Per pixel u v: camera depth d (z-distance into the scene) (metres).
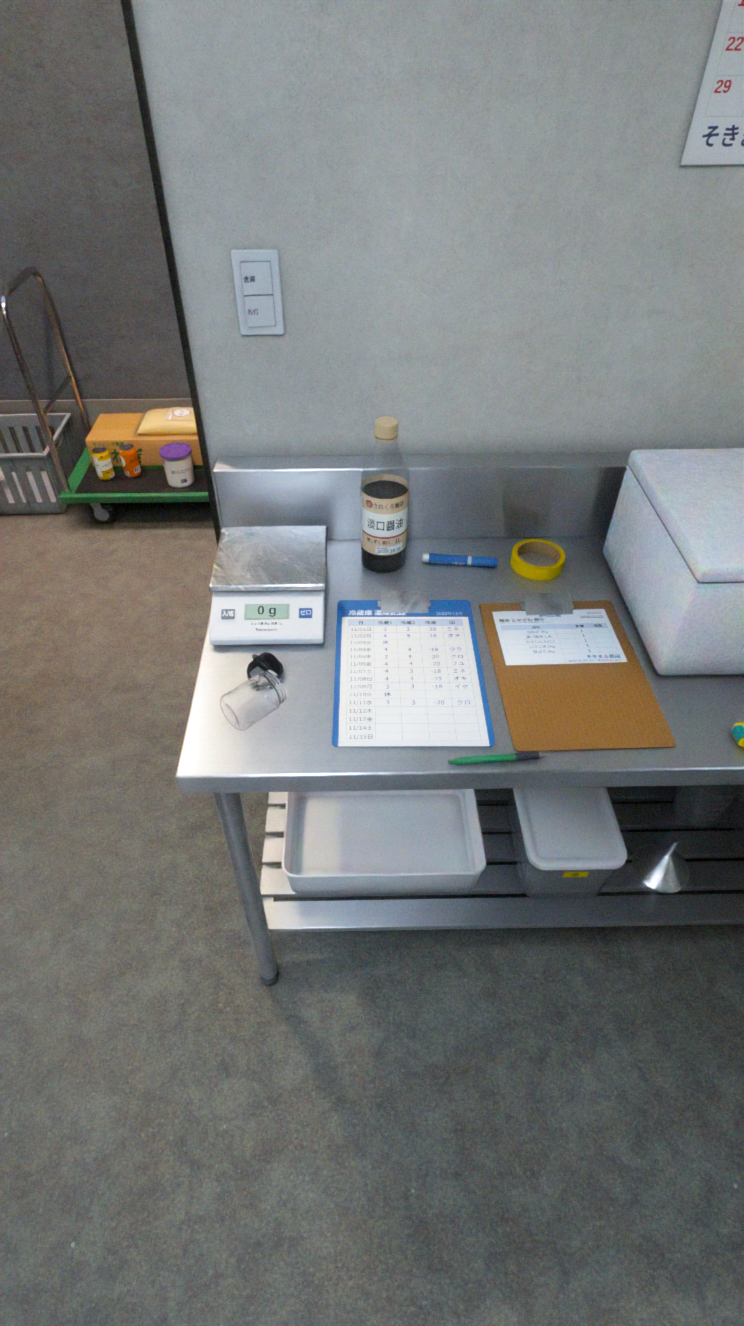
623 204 0.996
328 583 1.231
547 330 1.116
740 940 1.580
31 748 1.985
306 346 1.127
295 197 0.984
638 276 1.062
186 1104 1.353
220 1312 1.141
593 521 1.306
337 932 1.597
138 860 1.730
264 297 1.065
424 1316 1.137
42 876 1.700
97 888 1.677
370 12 0.851
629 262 1.049
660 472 1.089
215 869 1.712
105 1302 1.150
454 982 1.516
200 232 1.012
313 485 1.243
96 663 2.233
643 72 0.895
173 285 1.055
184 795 1.868
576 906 1.461
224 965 1.544
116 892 1.669
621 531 1.188
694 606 0.960
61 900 1.655
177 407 2.801
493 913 1.451
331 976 1.526
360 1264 1.183
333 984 1.514
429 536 1.324
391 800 1.649
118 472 2.790
